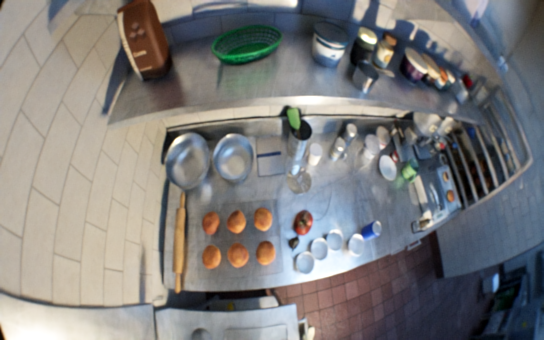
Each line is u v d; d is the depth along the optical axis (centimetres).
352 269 158.0
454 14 21.1
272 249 73.3
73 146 25.8
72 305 16.8
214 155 86.3
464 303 127.3
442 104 55.3
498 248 64.1
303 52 53.5
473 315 113.9
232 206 85.5
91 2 17.3
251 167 88.0
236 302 122.0
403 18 45.6
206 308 122.8
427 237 172.7
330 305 143.4
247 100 43.2
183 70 46.8
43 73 11.9
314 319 137.9
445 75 52.2
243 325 67.0
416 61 49.3
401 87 53.2
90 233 30.3
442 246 147.0
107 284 33.0
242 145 95.5
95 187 34.8
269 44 54.0
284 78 47.1
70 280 18.7
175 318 63.7
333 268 76.7
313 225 84.7
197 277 70.3
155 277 63.0
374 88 50.0
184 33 51.8
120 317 33.6
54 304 10.9
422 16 36.6
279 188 91.2
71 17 16.5
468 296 130.2
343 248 80.7
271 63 49.5
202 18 49.6
